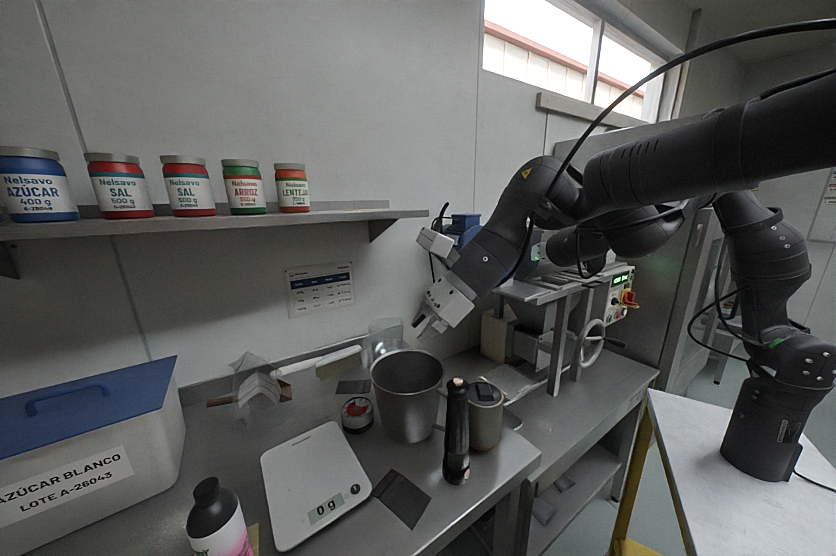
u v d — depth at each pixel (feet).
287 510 1.581
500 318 3.824
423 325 3.951
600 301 3.564
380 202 3.155
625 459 4.114
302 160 2.671
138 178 1.786
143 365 2.035
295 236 2.782
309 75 2.553
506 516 2.136
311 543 1.474
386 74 2.925
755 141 0.669
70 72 1.824
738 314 6.515
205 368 2.604
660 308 3.727
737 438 1.999
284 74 2.449
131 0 1.897
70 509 1.510
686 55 0.730
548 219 1.235
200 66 2.150
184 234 2.313
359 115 2.866
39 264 1.927
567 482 3.837
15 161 1.443
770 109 0.652
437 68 3.224
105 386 1.706
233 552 1.114
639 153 0.880
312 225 2.848
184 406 2.488
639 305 3.925
